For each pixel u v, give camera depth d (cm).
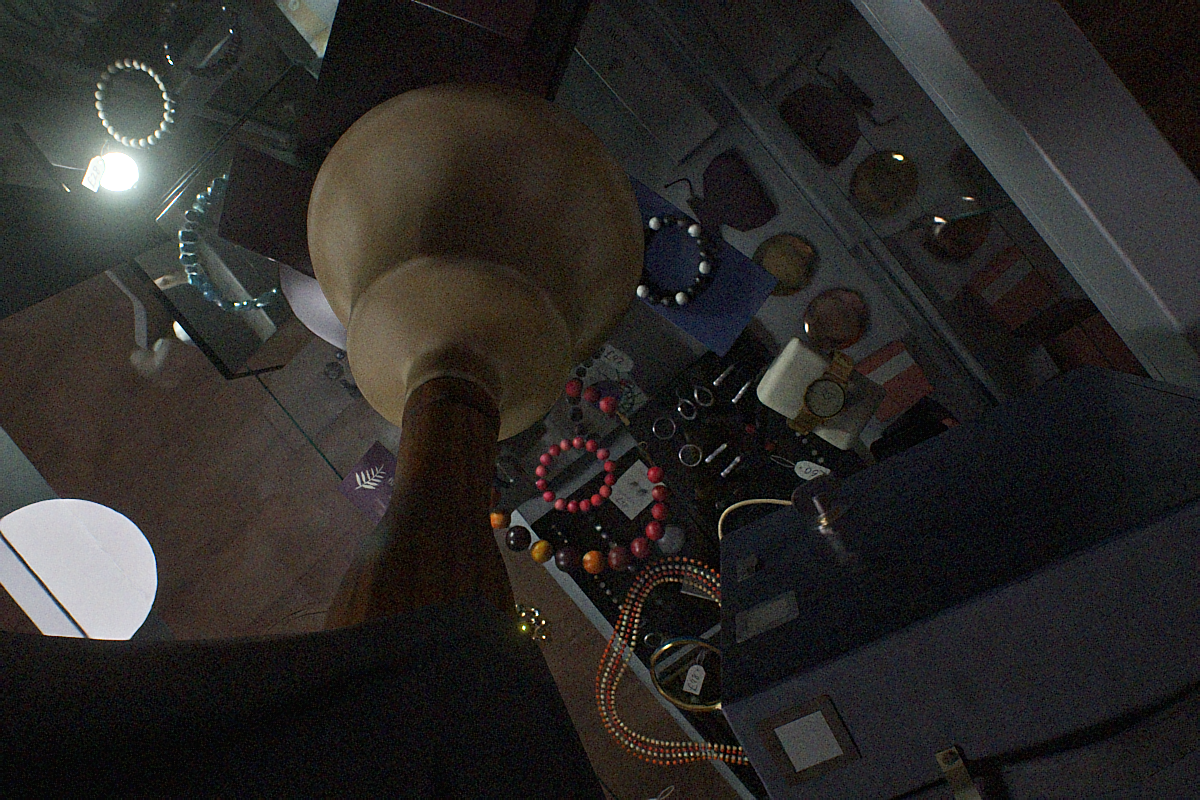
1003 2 27.1
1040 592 17.3
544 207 16.8
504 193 16.4
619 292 19.8
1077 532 18.0
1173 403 21.6
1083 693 17.5
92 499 140.3
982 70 27.6
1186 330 27.9
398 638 6.0
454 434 12.5
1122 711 17.5
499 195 16.3
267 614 138.5
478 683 7.1
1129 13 104.2
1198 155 105.6
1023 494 21.2
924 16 27.9
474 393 13.5
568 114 17.9
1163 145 27.1
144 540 140.0
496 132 17.1
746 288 53.7
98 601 38.8
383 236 16.0
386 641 5.8
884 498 26.3
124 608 39.7
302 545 135.3
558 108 17.8
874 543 23.3
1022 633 17.5
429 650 6.6
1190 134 105.4
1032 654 17.6
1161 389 22.9
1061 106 27.4
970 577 18.6
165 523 138.7
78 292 134.2
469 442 12.6
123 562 141.4
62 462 140.0
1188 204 27.3
